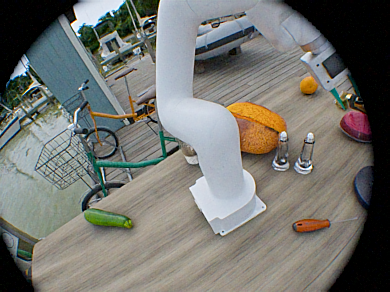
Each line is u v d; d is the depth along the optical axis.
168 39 0.261
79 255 0.489
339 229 0.302
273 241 0.342
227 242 0.376
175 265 0.381
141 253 0.430
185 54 0.284
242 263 0.337
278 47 0.325
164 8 0.233
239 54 3.621
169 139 1.333
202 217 0.439
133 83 4.996
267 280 0.299
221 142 0.241
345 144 0.418
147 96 1.072
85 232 0.545
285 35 0.291
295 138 0.499
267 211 0.390
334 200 0.343
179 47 0.272
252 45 3.799
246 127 0.462
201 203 0.381
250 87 2.464
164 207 0.503
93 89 2.528
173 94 0.302
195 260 0.374
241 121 0.474
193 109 0.256
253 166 0.488
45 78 2.137
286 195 0.397
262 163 0.484
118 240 0.481
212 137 0.238
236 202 0.353
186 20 0.239
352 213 0.308
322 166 0.407
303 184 0.398
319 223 0.309
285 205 0.382
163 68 0.284
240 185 0.337
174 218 0.466
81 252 0.495
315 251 0.298
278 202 0.394
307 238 0.319
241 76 2.815
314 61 0.317
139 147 2.419
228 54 3.862
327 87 0.343
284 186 0.414
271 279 0.298
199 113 0.244
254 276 0.312
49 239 0.582
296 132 0.513
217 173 0.295
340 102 0.373
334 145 0.431
